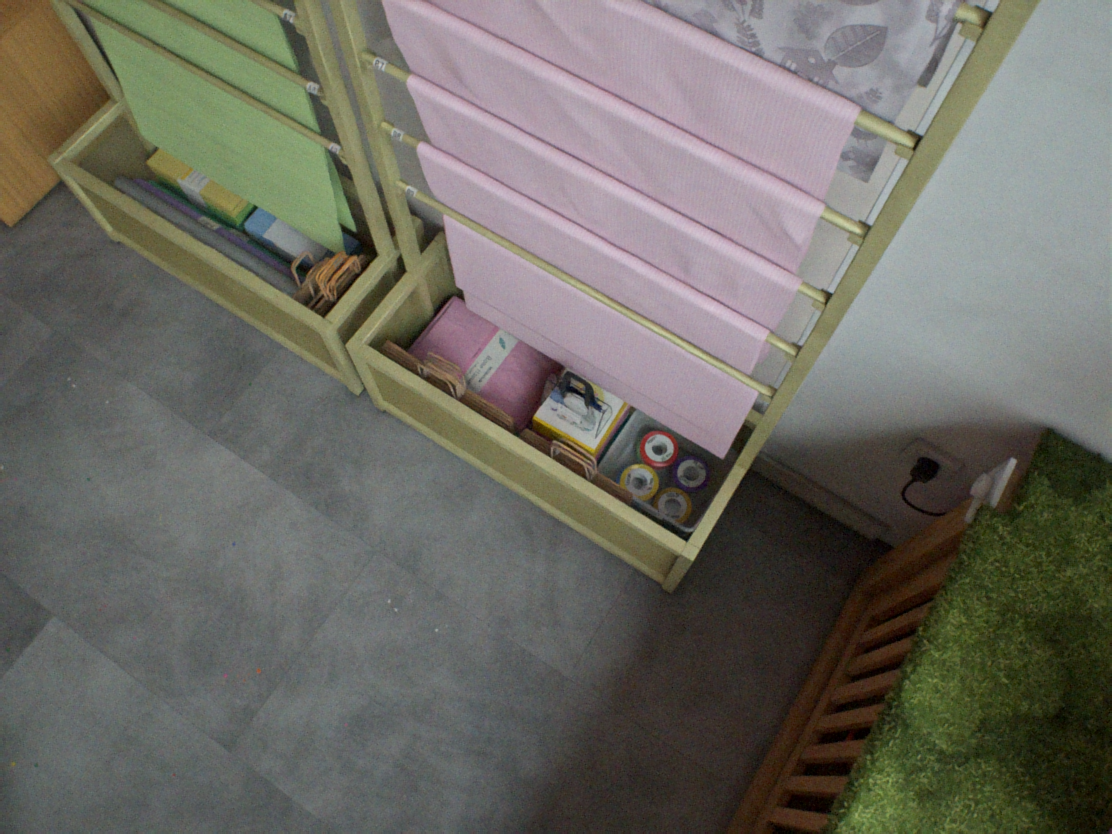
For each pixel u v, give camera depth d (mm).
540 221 1246
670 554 1565
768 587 1765
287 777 1618
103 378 1925
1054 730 1039
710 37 809
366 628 1725
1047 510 1140
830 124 801
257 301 1784
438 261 1767
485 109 1134
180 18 1376
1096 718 1040
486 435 1576
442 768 1628
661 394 1492
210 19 1352
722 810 1606
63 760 1623
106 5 1528
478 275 1523
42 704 1660
